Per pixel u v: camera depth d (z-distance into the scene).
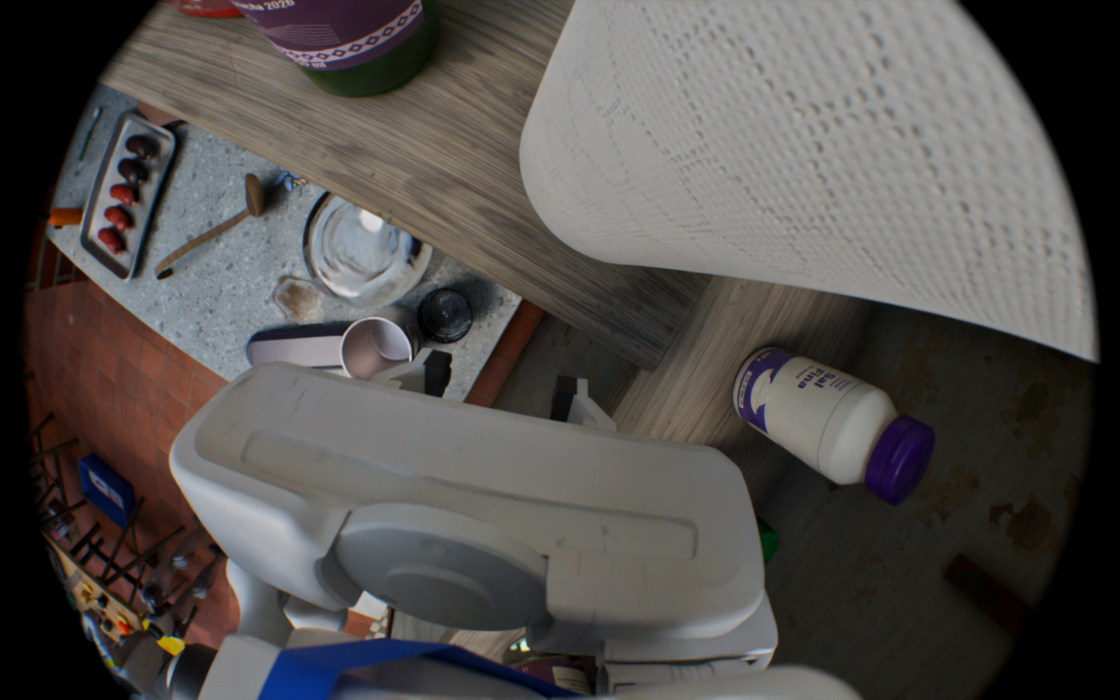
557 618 0.076
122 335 1.089
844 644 0.186
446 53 0.142
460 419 0.124
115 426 1.175
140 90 0.092
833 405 0.183
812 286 0.066
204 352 0.516
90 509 1.196
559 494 0.106
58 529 0.973
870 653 0.163
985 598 0.104
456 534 0.074
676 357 0.260
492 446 0.117
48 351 0.887
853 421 0.169
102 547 1.277
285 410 0.107
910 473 0.143
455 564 0.079
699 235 0.073
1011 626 0.075
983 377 0.174
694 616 0.078
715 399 0.278
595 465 0.119
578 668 0.292
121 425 1.188
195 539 1.264
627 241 0.112
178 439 0.074
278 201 0.485
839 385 0.189
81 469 1.032
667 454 0.130
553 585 0.080
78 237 0.345
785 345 0.279
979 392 0.174
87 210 0.324
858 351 0.305
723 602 0.081
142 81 0.090
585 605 0.078
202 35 0.096
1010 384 0.149
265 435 0.098
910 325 0.257
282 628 0.387
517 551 0.079
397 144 0.152
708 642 0.083
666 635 0.081
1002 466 0.138
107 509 1.158
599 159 0.080
